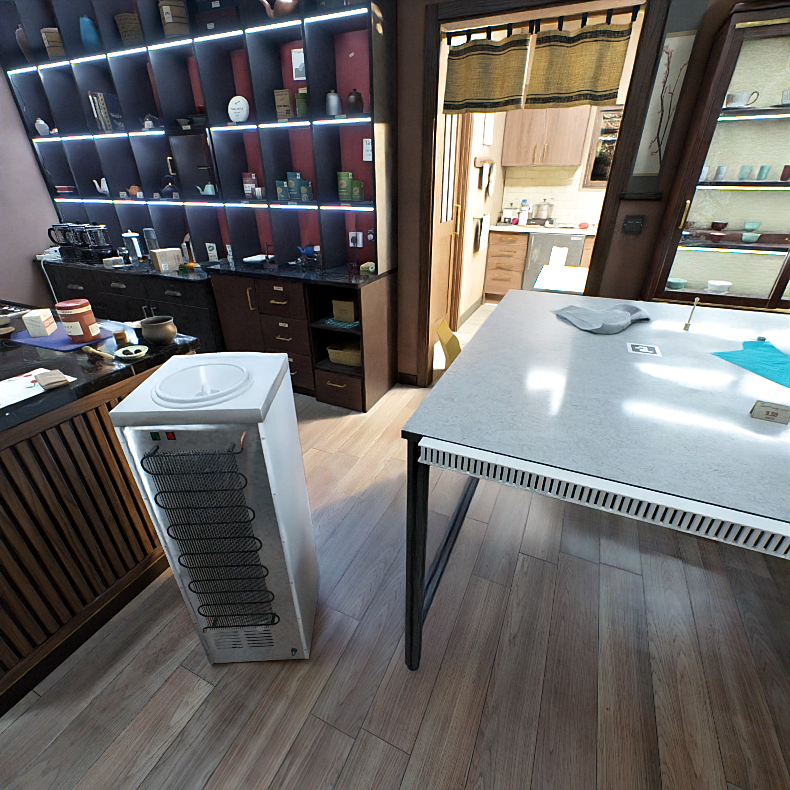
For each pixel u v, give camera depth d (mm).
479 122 3412
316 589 1460
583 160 4315
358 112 2161
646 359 1148
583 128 3943
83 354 1360
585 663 1282
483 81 2044
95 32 2621
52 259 3267
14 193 3126
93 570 1309
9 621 1118
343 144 2426
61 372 1234
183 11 2293
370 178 2448
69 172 3382
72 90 2994
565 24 3908
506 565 1606
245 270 2538
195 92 2677
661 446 778
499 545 1693
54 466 1144
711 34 1640
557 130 4034
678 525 654
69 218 3446
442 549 1407
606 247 2104
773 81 1614
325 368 2626
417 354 2876
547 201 4608
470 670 1265
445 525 1792
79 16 2652
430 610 1440
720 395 958
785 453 757
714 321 1447
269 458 902
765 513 622
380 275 2437
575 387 997
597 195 4389
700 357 1160
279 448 985
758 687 1220
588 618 1412
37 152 3168
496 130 3951
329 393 2684
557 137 4059
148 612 1437
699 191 1851
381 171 2208
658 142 1843
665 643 1336
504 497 1948
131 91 2684
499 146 4178
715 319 1467
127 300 3044
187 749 1092
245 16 2095
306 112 2207
